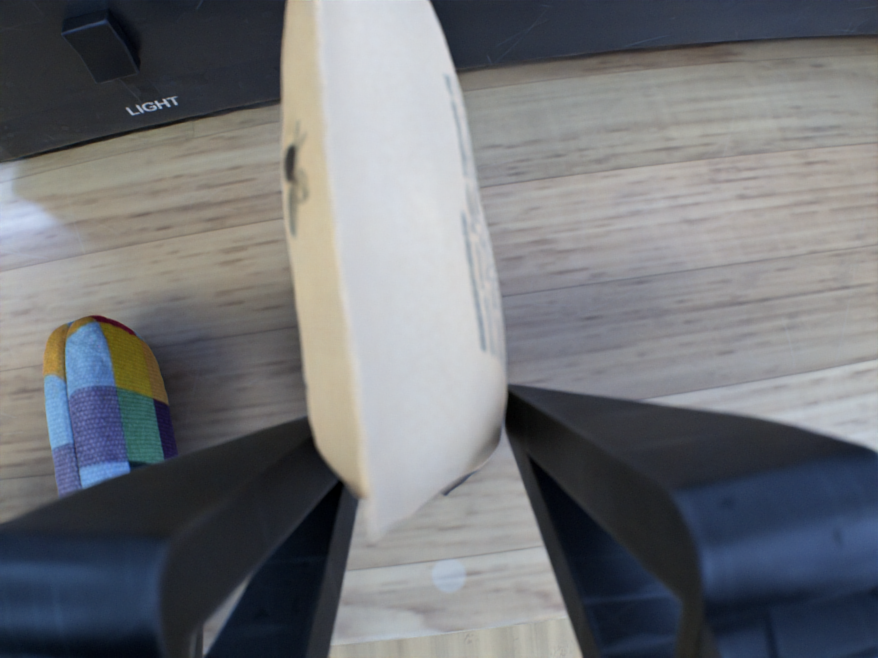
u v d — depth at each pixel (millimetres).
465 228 71
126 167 248
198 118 251
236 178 243
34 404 227
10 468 222
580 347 217
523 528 205
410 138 64
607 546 89
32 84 198
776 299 216
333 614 93
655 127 235
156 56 199
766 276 218
